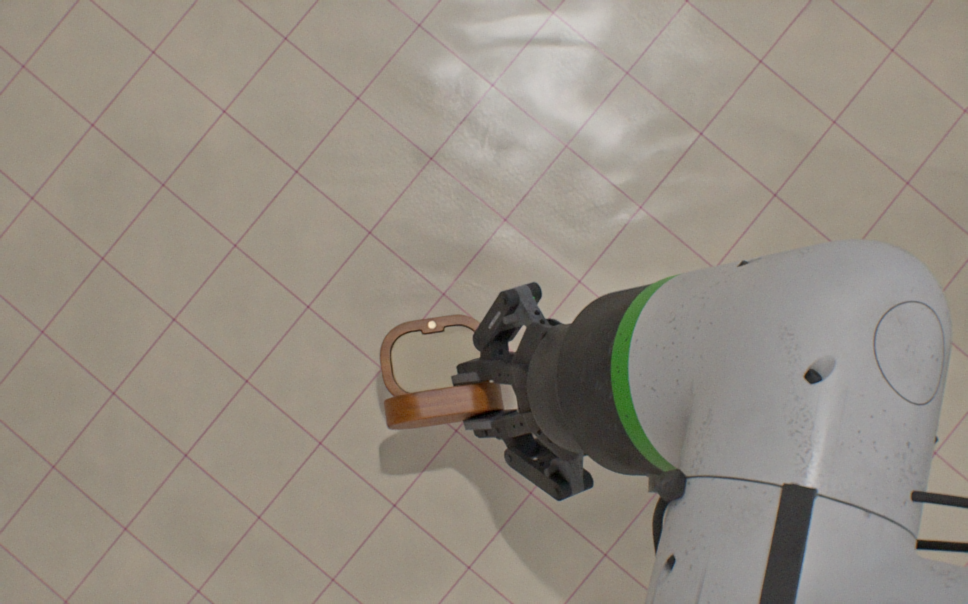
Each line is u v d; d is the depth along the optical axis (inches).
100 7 35.72
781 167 35.43
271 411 35.28
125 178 35.54
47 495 35.24
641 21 35.61
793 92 35.51
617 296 24.80
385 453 35.22
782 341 19.53
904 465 19.02
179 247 35.46
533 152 35.49
